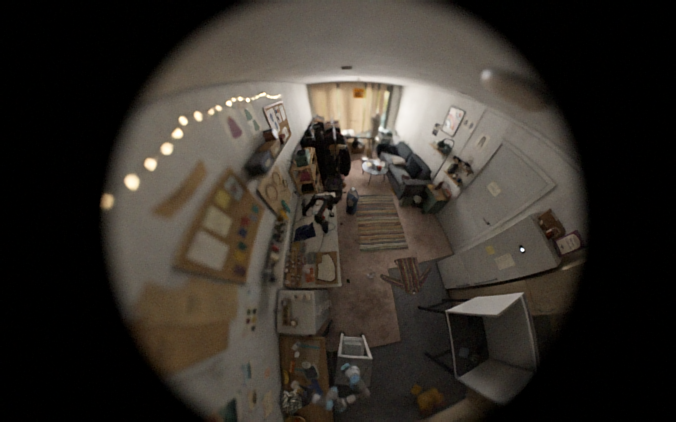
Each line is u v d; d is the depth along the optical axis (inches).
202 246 15.45
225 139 20.48
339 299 69.89
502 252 31.35
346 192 119.59
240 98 21.48
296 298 38.88
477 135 47.24
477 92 21.21
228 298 19.02
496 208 45.57
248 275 27.63
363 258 84.51
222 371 9.84
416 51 10.20
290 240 60.83
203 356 8.40
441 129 74.42
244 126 26.31
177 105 7.16
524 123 19.21
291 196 67.08
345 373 24.21
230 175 23.37
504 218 40.64
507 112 23.17
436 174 91.79
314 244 60.21
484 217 54.29
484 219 52.99
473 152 53.95
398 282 73.84
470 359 24.55
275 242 42.10
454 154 69.99
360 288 73.39
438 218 100.03
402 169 116.79
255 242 33.20
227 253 21.51
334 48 12.55
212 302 14.89
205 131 14.58
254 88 25.98
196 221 14.65
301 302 38.28
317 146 87.97
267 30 4.30
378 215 104.41
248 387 12.35
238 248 25.27
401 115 125.60
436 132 81.23
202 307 12.49
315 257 56.51
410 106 103.04
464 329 33.13
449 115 61.98
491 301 27.61
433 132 84.68
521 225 23.48
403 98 109.46
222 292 17.96
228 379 9.80
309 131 73.35
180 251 10.94
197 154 14.04
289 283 46.20
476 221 60.60
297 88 70.15
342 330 59.38
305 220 68.29
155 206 7.53
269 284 33.79
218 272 18.09
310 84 99.19
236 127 23.19
